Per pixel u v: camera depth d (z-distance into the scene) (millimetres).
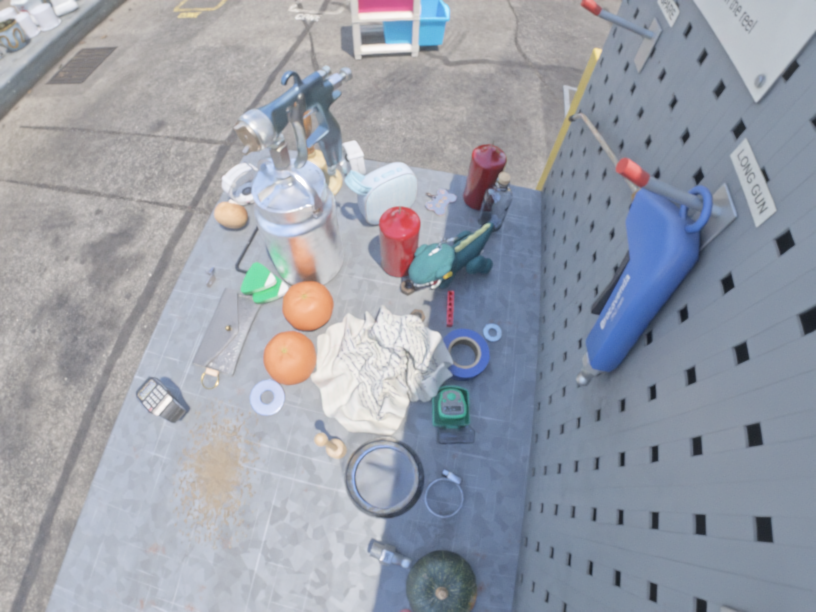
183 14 2546
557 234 493
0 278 1453
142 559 360
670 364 208
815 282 119
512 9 2658
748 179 161
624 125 320
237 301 501
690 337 194
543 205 591
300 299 459
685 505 166
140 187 1705
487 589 366
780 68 140
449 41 2361
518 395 467
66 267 1492
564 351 395
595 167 384
